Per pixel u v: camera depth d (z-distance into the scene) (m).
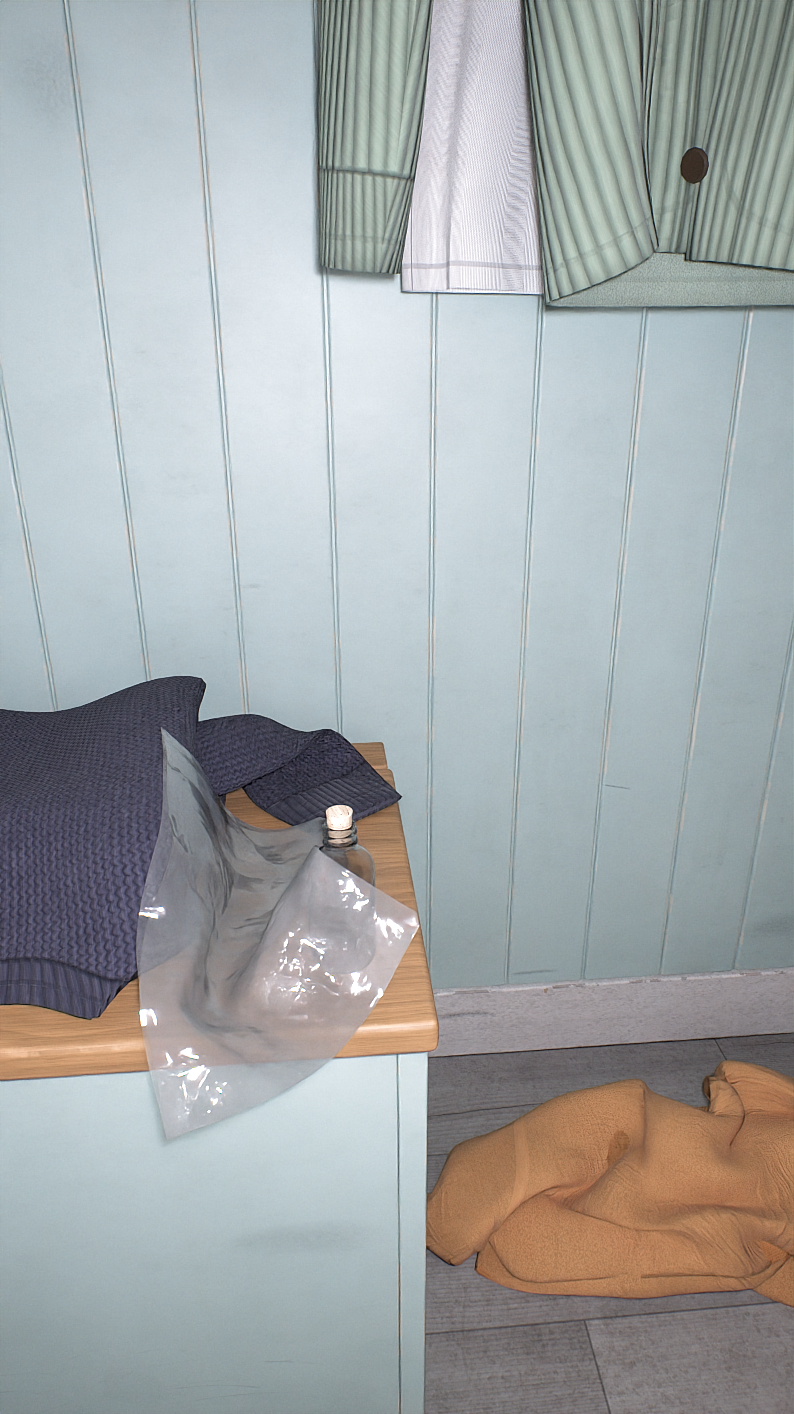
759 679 0.861
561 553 0.796
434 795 0.881
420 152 0.608
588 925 0.961
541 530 0.786
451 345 0.722
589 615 0.821
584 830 0.911
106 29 0.623
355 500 0.763
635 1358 0.758
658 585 0.815
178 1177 0.549
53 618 0.781
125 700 0.688
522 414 0.747
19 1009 0.509
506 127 0.597
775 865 0.947
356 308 0.705
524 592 0.811
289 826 0.692
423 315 0.711
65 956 0.515
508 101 0.590
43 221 0.665
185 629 0.795
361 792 0.723
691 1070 1.049
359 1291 0.603
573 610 0.818
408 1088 0.536
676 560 0.807
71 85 0.635
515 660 0.832
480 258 0.624
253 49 0.635
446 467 0.759
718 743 0.884
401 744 0.856
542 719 0.858
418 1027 0.496
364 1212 0.574
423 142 0.606
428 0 0.452
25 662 0.794
